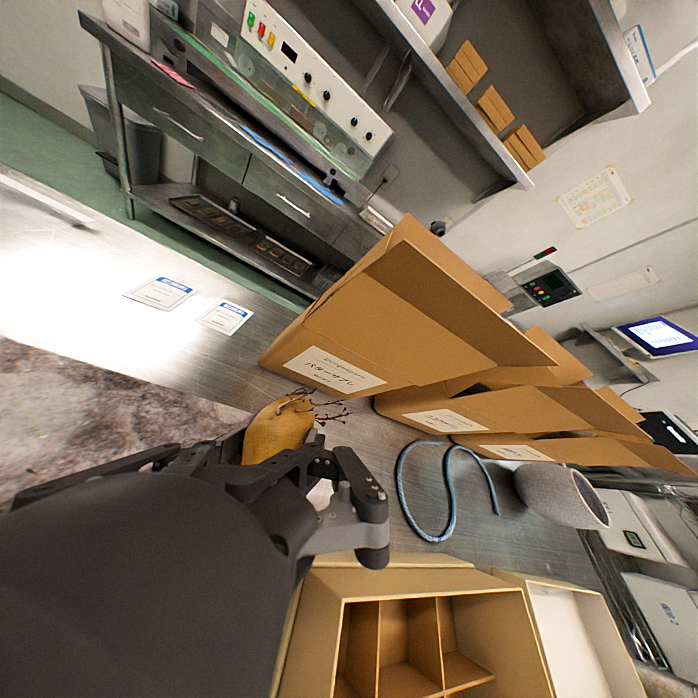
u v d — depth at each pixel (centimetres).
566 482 30.9
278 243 152.1
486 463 35.5
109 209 115.1
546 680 14.0
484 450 33.4
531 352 11.5
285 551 5.6
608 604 32.0
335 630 10.1
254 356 23.1
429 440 30.9
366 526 7.1
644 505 104.8
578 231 125.8
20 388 12.9
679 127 89.1
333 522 7.1
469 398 19.4
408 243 8.0
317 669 9.6
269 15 72.2
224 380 19.9
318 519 7.2
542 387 15.7
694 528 101.6
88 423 13.7
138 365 17.0
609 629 25.6
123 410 14.9
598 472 129.8
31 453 11.9
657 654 90.5
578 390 14.0
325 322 14.2
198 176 135.0
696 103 83.7
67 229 19.9
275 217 152.1
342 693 12.1
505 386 26.2
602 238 126.5
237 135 77.5
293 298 157.7
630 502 101.2
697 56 75.9
